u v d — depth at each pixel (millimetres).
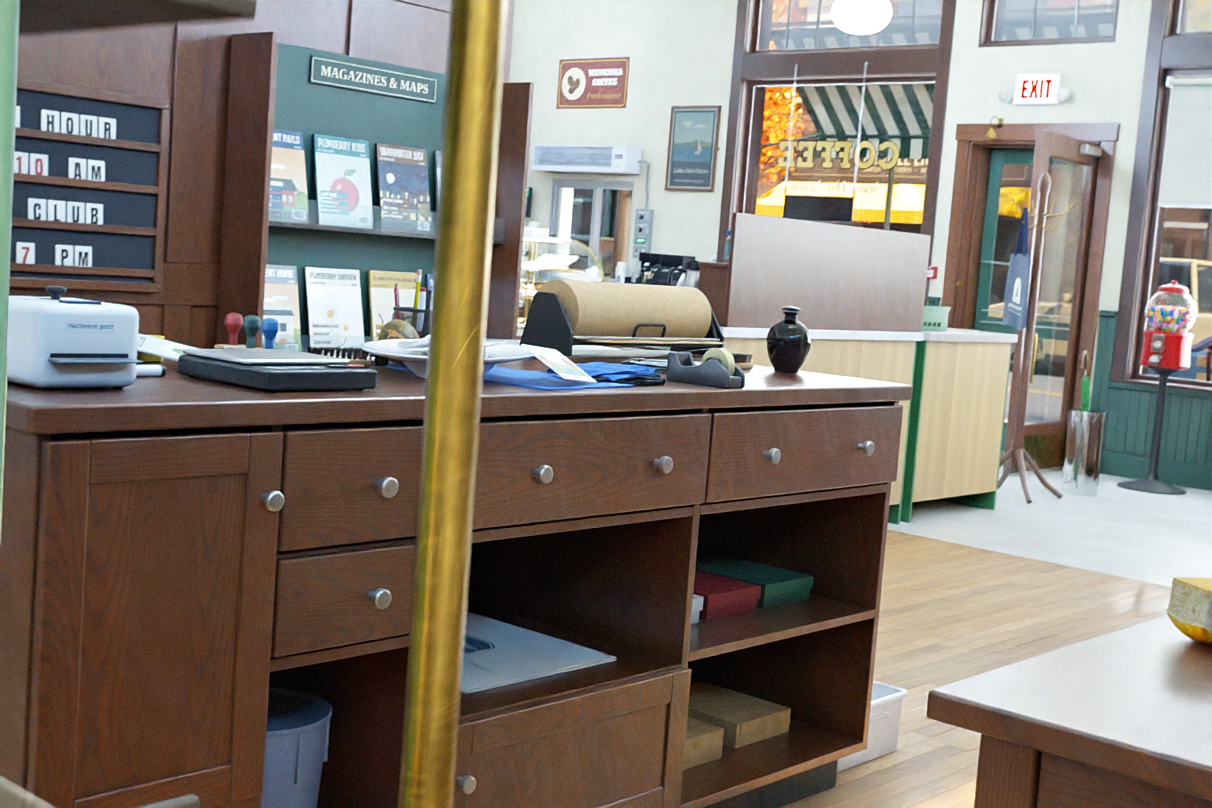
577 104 12851
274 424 2080
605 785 2711
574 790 2649
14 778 1897
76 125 4031
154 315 4311
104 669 1934
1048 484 8437
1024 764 1475
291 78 4528
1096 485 8729
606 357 3277
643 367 2843
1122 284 9740
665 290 3482
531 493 2473
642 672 2784
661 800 2830
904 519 7282
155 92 4233
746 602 3240
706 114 11932
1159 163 9670
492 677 2647
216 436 2010
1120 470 9771
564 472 2526
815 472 3089
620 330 3341
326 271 4697
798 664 3507
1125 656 1697
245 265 4350
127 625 1951
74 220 4057
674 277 11942
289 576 2127
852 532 3403
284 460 2101
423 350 2704
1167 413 9572
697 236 12031
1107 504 8442
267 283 4522
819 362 6540
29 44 3950
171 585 1992
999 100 10301
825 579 3453
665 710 2816
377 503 2231
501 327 5118
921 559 6342
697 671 3703
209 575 2034
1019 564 6400
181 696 2024
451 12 270
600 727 2682
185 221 4336
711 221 11936
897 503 7169
